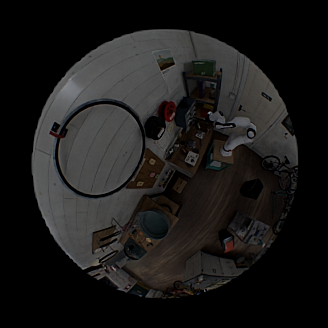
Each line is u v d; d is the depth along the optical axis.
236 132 1.398
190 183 1.773
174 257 1.233
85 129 0.234
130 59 0.157
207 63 0.281
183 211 1.638
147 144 0.711
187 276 0.471
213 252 0.968
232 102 0.847
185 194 1.741
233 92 0.649
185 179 1.837
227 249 0.624
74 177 0.247
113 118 0.343
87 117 0.215
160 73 0.367
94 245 0.391
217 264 0.533
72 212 0.226
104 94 0.220
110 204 0.579
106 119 0.313
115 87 0.239
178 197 1.772
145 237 0.916
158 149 0.910
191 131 1.130
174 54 0.267
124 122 0.418
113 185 0.550
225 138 1.730
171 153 1.096
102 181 0.444
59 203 0.138
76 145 0.220
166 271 1.020
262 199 0.894
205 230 1.314
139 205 1.063
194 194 1.674
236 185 1.364
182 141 1.117
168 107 0.551
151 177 1.028
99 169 0.397
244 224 0.714
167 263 1.180
